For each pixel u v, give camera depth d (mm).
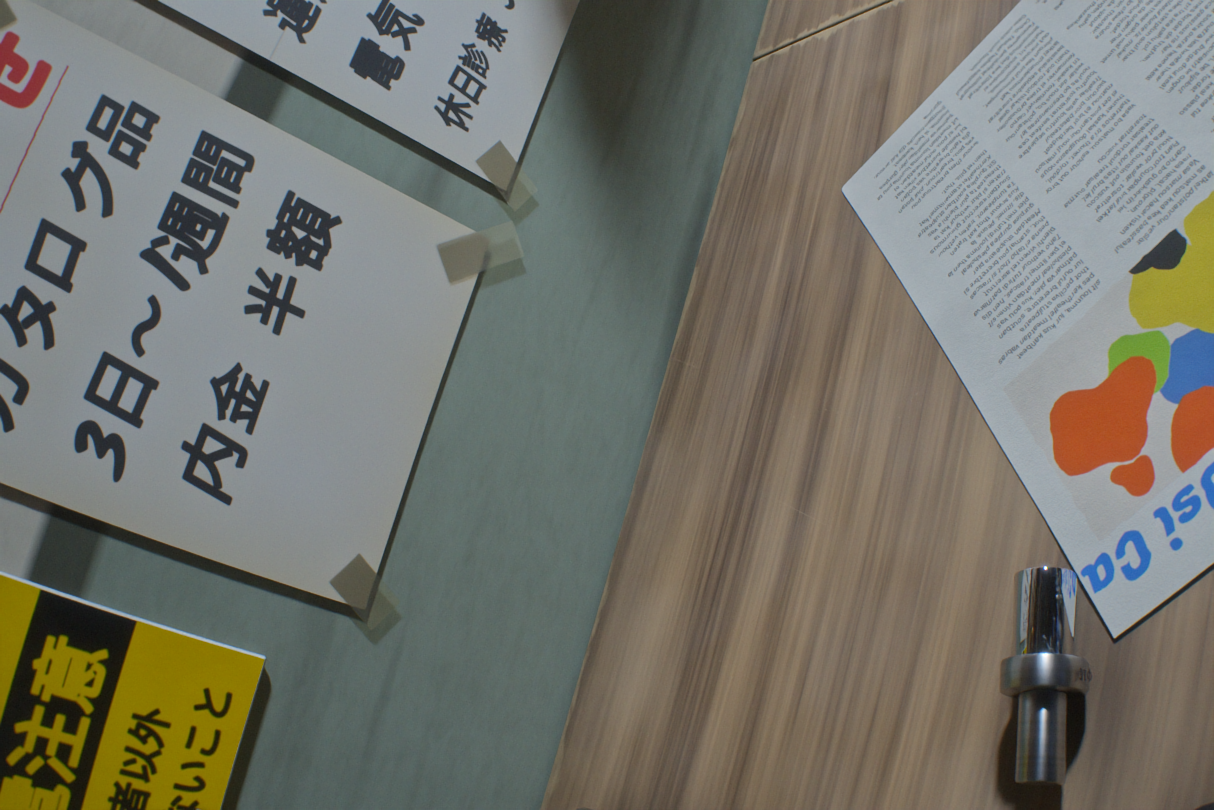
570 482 396
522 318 388
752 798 292
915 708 260
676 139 441
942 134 341
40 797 266
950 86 347
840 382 336
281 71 336
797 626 308
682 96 445
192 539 306
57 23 287
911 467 297
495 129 385
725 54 464
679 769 322
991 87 329
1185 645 207
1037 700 215
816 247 375
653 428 414
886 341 326
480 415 375
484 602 370
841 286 355
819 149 397
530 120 395
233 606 314
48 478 280
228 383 317
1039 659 215
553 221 400
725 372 390
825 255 369
